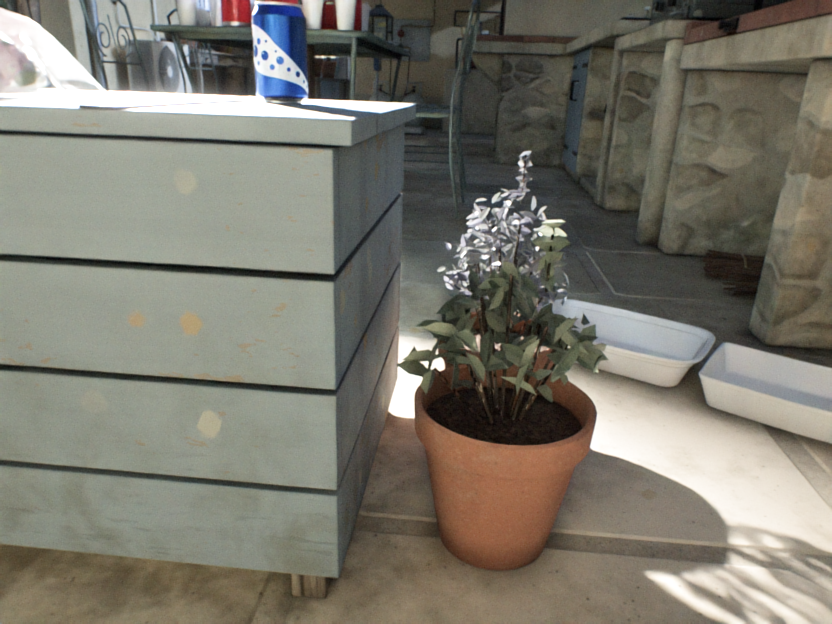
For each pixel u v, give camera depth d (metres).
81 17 5.439
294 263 0.550
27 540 0.694
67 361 0.607
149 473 0.658
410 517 0.855
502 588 0.736
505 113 4.764
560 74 4.632
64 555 0.760
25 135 0.534
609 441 1.058
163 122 0.521
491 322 0.775
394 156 0.886
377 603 0.708
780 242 1.443
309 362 0.583
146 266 0.576
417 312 1.621
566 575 0.760
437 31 8.174
